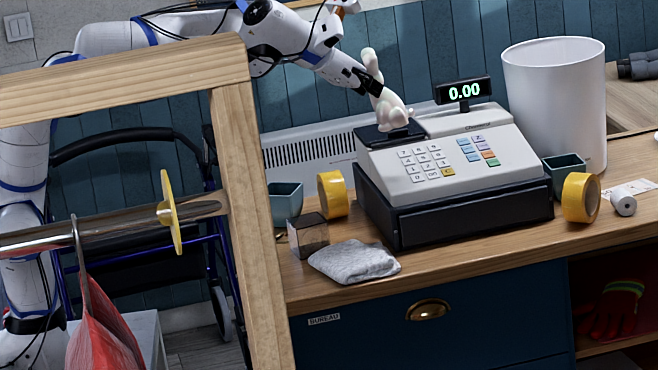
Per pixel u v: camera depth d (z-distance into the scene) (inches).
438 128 147.17
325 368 136.82
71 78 61.29
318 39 131.19
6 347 134.09
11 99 60.99
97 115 206.97
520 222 142.07
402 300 136.56
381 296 135.37
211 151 211.98
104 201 210.62
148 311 145.46
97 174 209.31
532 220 142.28
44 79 61.32
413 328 137.59
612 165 153.48
